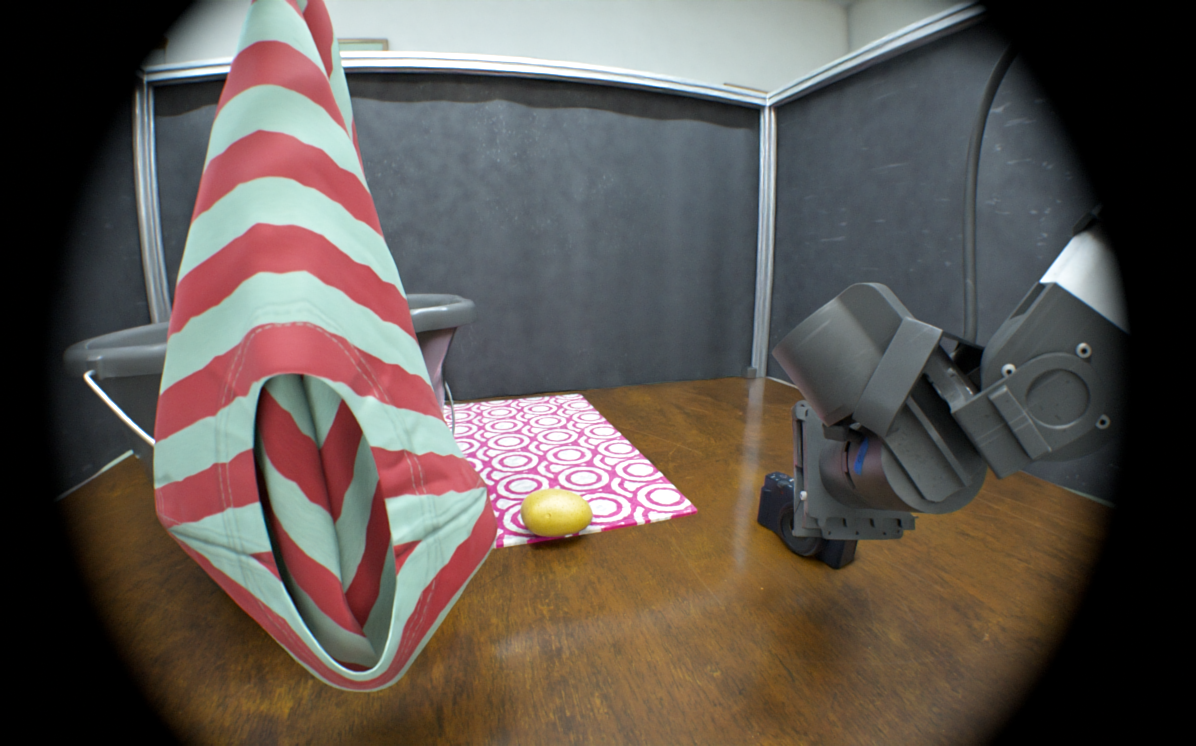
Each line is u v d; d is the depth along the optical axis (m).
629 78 0.888
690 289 1.078
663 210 1.022
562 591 0.382
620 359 1.068
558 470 0.619
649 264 1.042
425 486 0.193
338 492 0.179
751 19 1.639
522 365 1.005
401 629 0.170
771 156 1.028
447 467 0.209
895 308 0.199
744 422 0.813
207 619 0.317
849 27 1.762
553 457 0.663
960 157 0.605
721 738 0.240
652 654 0.310
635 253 1.026
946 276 0.665
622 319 1.048
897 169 0.731
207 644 0.291
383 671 0.158
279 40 0.147
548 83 0.884
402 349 0.200
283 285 0.145
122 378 0.237
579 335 1.028
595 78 0.870
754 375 1.150
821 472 0.293
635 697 0.274
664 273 1.059
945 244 0.659
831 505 0.290
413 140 0.839
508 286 0.955
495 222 0.918
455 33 1.360
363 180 0.185
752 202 1.076
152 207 0.689
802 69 1.756
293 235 0.149
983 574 0.358
